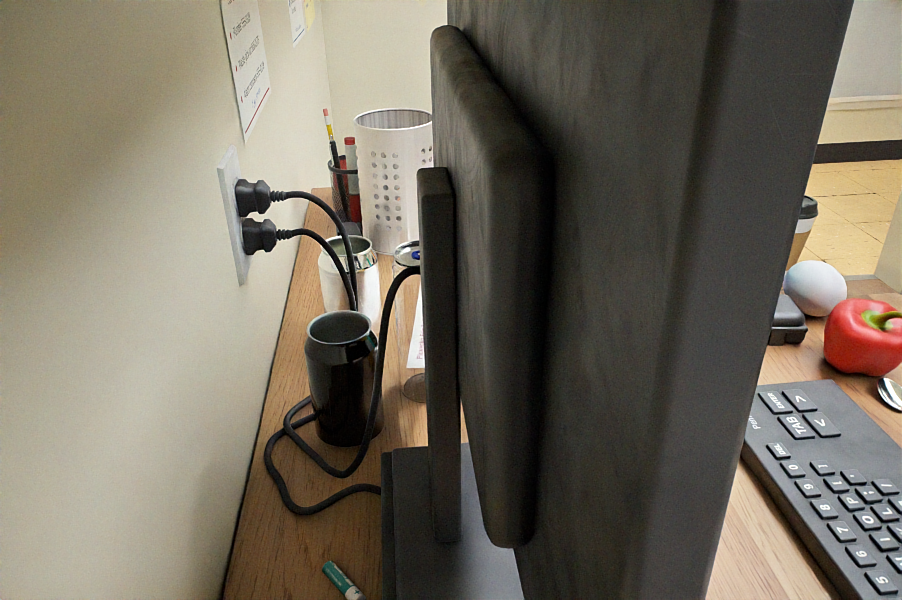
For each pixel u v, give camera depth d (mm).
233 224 624
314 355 601
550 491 275
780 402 664
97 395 338
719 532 177
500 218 240
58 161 314
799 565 531
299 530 567
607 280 184
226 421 576
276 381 746
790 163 129
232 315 620
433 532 498
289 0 1154
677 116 134
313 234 669
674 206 137
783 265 140
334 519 576
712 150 126
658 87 142
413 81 1892
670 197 139
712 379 152
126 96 401
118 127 386
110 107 377
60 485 297
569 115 212
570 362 229
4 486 257
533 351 267
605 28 173
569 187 217
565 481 248
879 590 485
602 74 177
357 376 607
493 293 256
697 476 166
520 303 254
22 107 286
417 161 953
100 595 329
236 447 605
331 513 582
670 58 135
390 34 1828
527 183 232
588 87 190
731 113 123
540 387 278
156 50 460
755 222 134
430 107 1931
